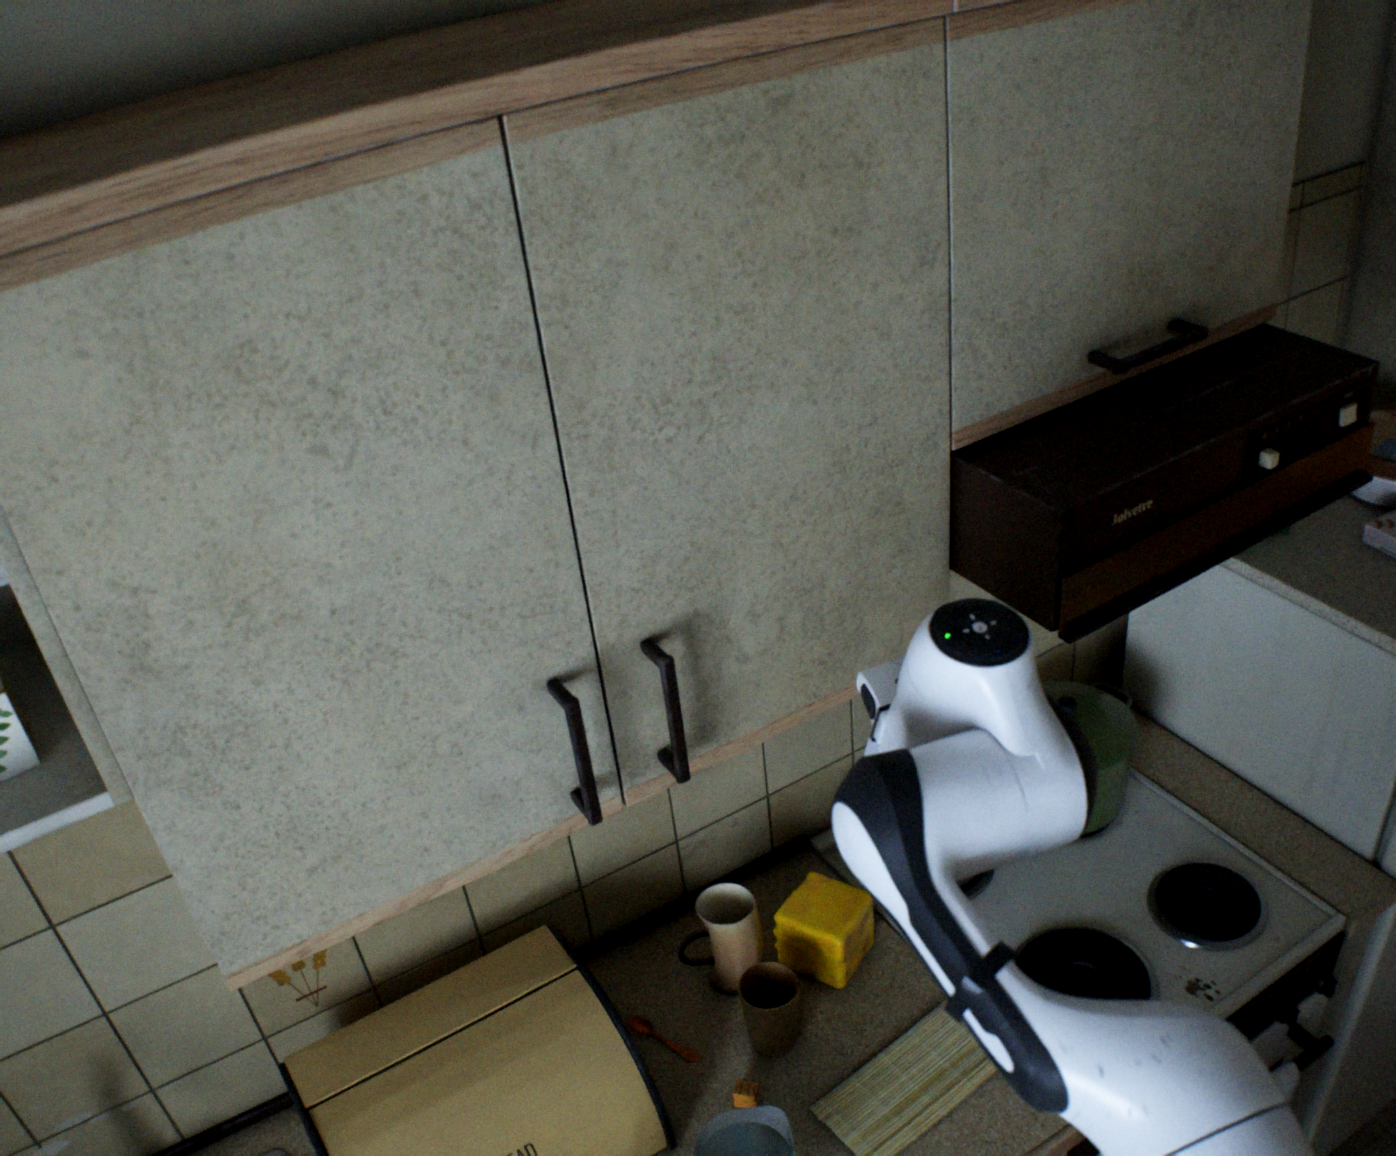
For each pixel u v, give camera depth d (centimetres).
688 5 97.0
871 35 93.8
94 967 133.7
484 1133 134.9
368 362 86.2
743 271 98.0
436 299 86.6
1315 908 160.0
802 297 101.9
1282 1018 154.0
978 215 107.2
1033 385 120.1
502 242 87.1
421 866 108.9
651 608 108.7
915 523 120.3
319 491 88.7
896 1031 154.8
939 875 77.1
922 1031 153.0
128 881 131.1
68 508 80.2
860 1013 158.0
